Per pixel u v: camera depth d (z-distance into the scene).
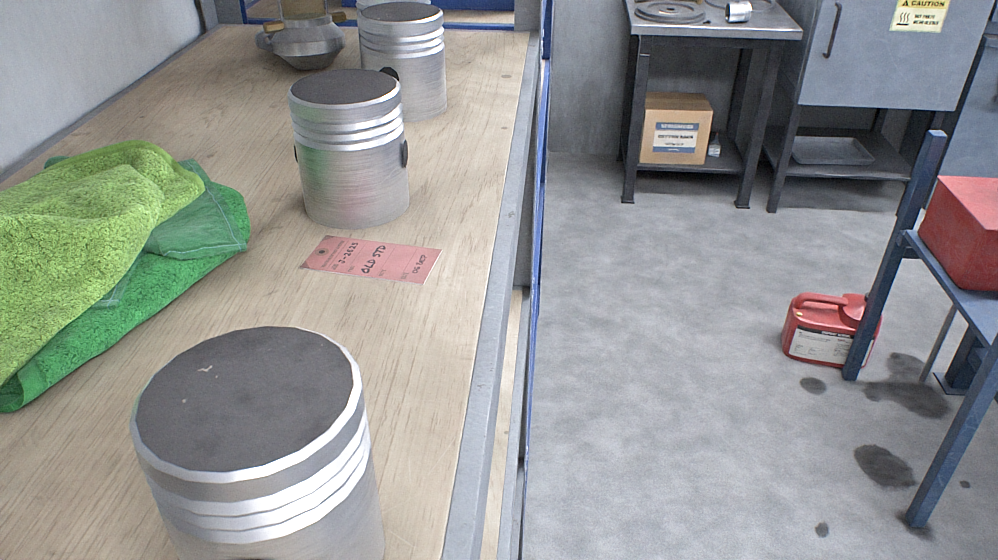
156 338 0.439
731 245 3.195
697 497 2.066
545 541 1.944
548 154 3.723
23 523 0.328
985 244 1.760
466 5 1.072
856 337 2.394
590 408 2.360
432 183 0.611
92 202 0.453
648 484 2.104
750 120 3.796
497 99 0.773
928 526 1.983
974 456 2.192
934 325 2.728
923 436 2.260
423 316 0.459
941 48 2.887
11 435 0.373
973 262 1.795
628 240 3.225
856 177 3.296
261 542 0.249
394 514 0.335
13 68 0.651
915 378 2.483
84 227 0.426
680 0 3.287
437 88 0.719
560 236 3.251
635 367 2.526
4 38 0.638
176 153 0.658
